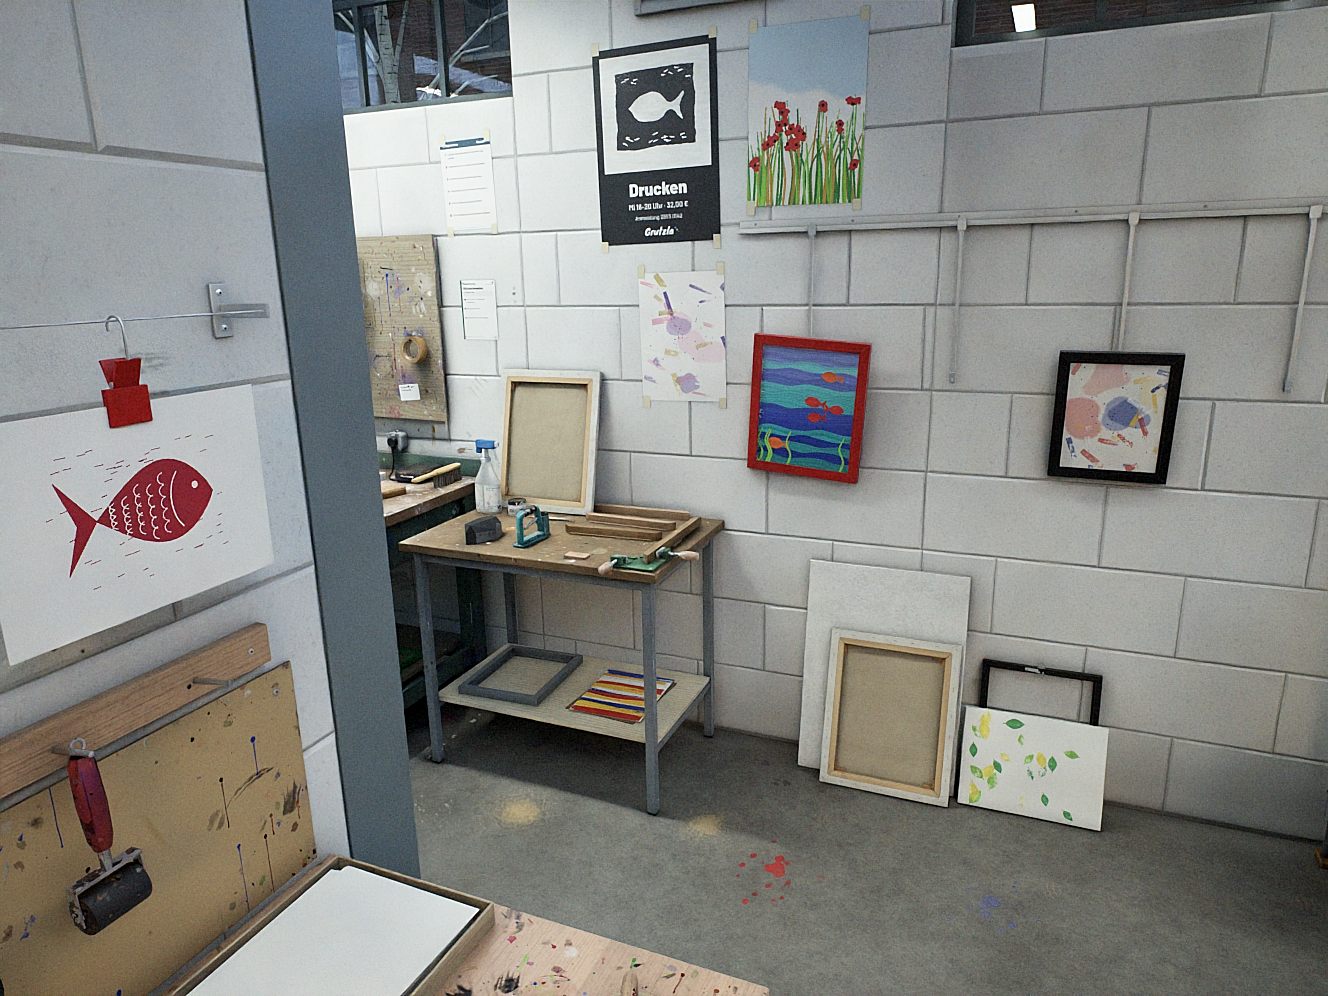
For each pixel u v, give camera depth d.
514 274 3.128
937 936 2.223
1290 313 2.261
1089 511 2.562
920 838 2.602
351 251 1.208
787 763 3.008
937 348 2.622
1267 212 2.219
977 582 2.738
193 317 0.994
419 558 2.866
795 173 2.663
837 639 2.881
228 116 1.015
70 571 0.819
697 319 2.895
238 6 1.015
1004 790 2.711
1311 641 2.416
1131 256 2.355
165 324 0.964
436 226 3.208
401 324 3.330
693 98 2.731
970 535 2.713
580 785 2.906
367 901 1.109
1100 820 2.609
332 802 1.261
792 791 2.847
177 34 0.949
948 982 2.081
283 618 1.151
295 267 1.121
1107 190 2.356
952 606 2.751
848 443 2.760
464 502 3.310
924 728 2.784
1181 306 2.354
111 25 0.883
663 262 2.897
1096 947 2.176
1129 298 2.395
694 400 2.967
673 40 2.713
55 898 0.897
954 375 2.599
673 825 2.688
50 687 0.880
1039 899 2.343
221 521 0.968
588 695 2.987
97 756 0.932
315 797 1.229
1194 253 2.312
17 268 0.821
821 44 2.549
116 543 0.858
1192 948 2.166
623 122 2.837
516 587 3.457
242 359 1.060
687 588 3.150
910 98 2.492
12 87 0.805
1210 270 2.307
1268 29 2.148
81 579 0.830
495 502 3.142
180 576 0.927
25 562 0.782
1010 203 2.455
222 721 1.069
